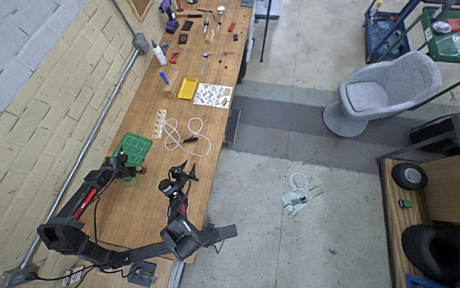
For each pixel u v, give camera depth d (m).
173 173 0.761
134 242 0.893
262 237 1.664
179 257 0.497
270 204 1.769
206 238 0.636
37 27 0.667
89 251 0.631
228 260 1.609
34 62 0.675
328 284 1.507
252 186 1.844
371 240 1.611
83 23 0.828
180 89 1.208
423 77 1.360
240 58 1.319
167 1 1.293
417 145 1.436
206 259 1.621
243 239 1.666
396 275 1.417
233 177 1.888
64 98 0.801
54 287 0.904
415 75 1.415
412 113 2.062
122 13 1.004
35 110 0.703
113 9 0.970
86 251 0.619
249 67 2.445
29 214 0.742
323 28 2.655
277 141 2.016
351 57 2.420
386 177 1.685
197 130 1.112
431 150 1.890
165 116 1.158
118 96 1.107
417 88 1.385
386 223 1.656
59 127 0.801
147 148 1.080
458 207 1.343
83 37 0.838
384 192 1.690
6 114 0.623
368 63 2.329
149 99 1.220
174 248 0.521
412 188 1.552
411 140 1.942
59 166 0.829
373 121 2.049
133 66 1.191
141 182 1.006
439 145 1.702
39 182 0.759
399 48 2.218
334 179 1.828
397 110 1.404
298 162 1.914
